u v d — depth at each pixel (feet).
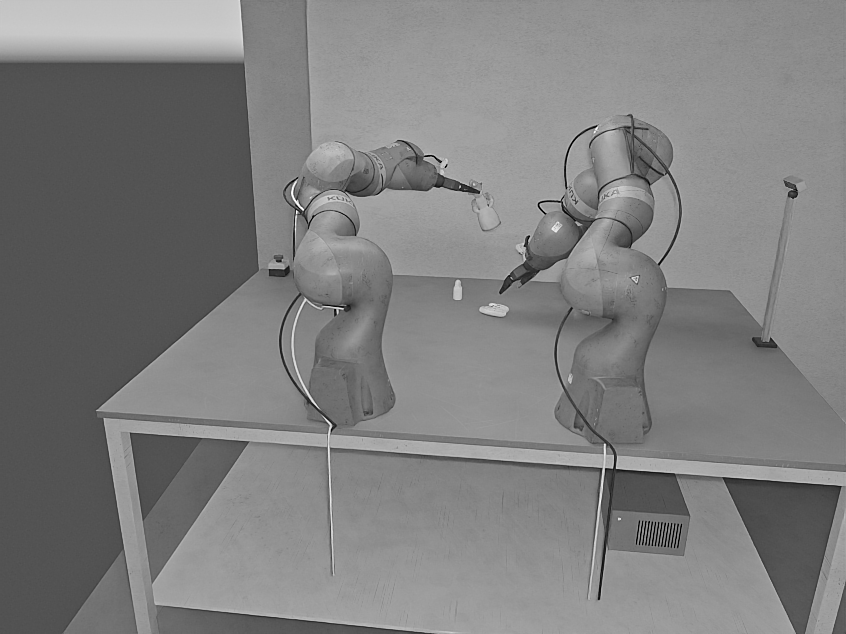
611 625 6.818
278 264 9.701
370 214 9.988
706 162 9.394
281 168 13.507
